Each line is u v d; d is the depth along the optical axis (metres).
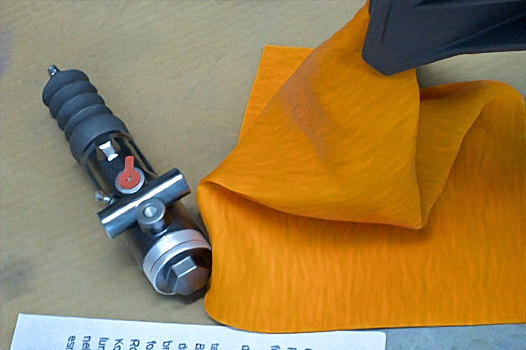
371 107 0.432
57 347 0.477
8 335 0.484
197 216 0.499
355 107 0.435
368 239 0.481
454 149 0.483
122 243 0.497
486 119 0.501
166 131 0.521
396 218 0.458
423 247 0.476
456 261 0.470
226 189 0.481
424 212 0.475
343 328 0.462
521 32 0.389
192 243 0.466
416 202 0.456
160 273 0.466
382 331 0.462
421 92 0.511
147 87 0.534
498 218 0.478
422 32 0.403
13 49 0.555
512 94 0.503
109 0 0.561
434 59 0.412
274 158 0.472
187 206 0.502
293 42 0.535
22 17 0.564
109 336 0.477
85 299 0.487
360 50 0.422
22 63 0.550
